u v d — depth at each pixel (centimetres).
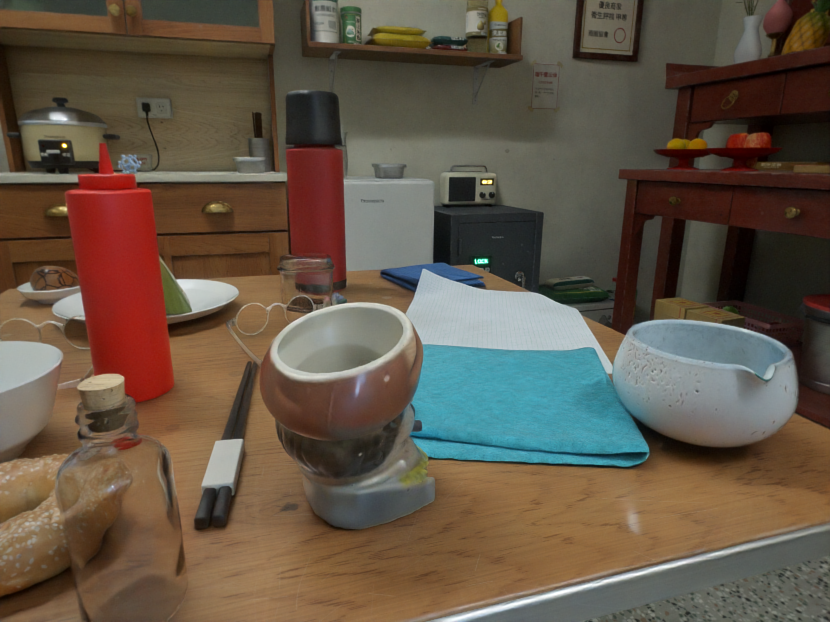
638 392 34.3
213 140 220.8
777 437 36.5
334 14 209.1
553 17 250.1
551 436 34.9
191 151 219.6
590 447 33.3
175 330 58.7
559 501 29.6
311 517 28.1
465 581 23.9
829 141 227.8
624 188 284.4
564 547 26.0
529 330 59.1
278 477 31.7
